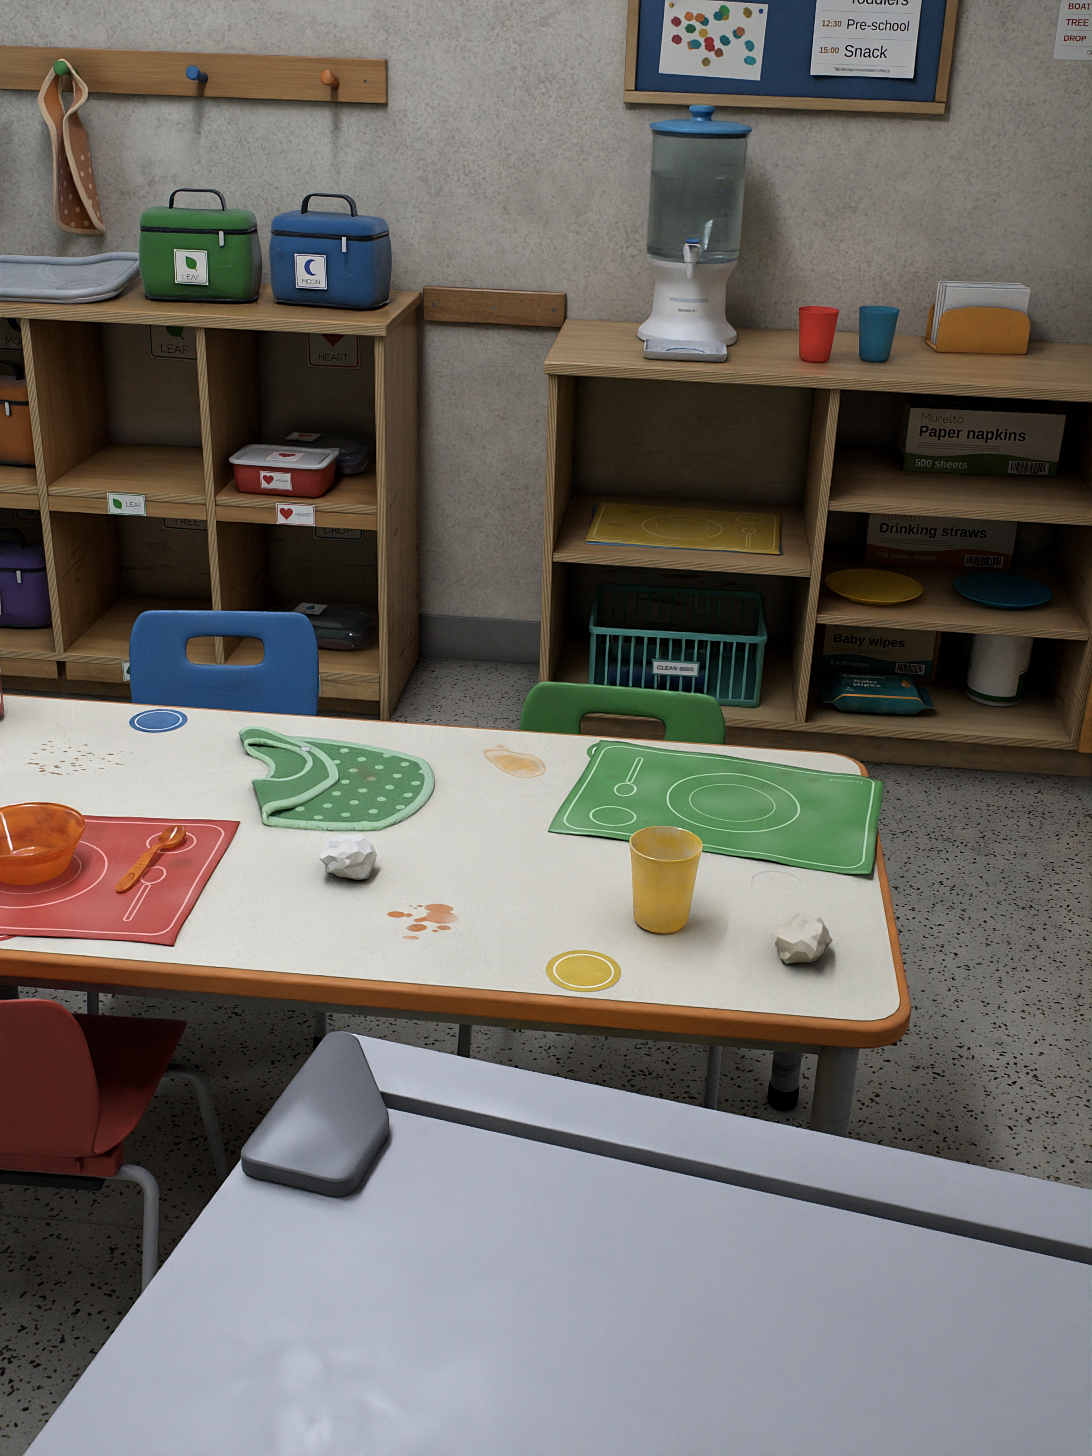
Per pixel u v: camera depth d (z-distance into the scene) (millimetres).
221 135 3148
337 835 1674
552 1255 680
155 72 3094
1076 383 2787
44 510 3121
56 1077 1479
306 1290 658
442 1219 698
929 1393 618
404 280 3228
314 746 1948
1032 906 2642
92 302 2995
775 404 3239
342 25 3041
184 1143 2037
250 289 3018
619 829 1778
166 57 3081
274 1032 2260
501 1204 708
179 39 3082
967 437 3064
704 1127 761
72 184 3193
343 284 2975
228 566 3199
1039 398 2763
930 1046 2276
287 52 3071
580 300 3209
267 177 3172
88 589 3355
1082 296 3106
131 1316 642
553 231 3158
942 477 3065
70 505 3111
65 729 1981
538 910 1621
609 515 3204
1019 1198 722
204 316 2915
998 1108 2152
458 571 3477
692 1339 640
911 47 2941
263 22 3053
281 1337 634
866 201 3075
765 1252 686
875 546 3260
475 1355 629
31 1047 1452
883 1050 2264
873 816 1828
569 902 1638
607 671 3274
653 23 2973
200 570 3521
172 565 3523
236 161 3166
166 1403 603
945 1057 2253
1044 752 3086
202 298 3017
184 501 3087
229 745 1953
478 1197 712
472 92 3067
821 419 2967
